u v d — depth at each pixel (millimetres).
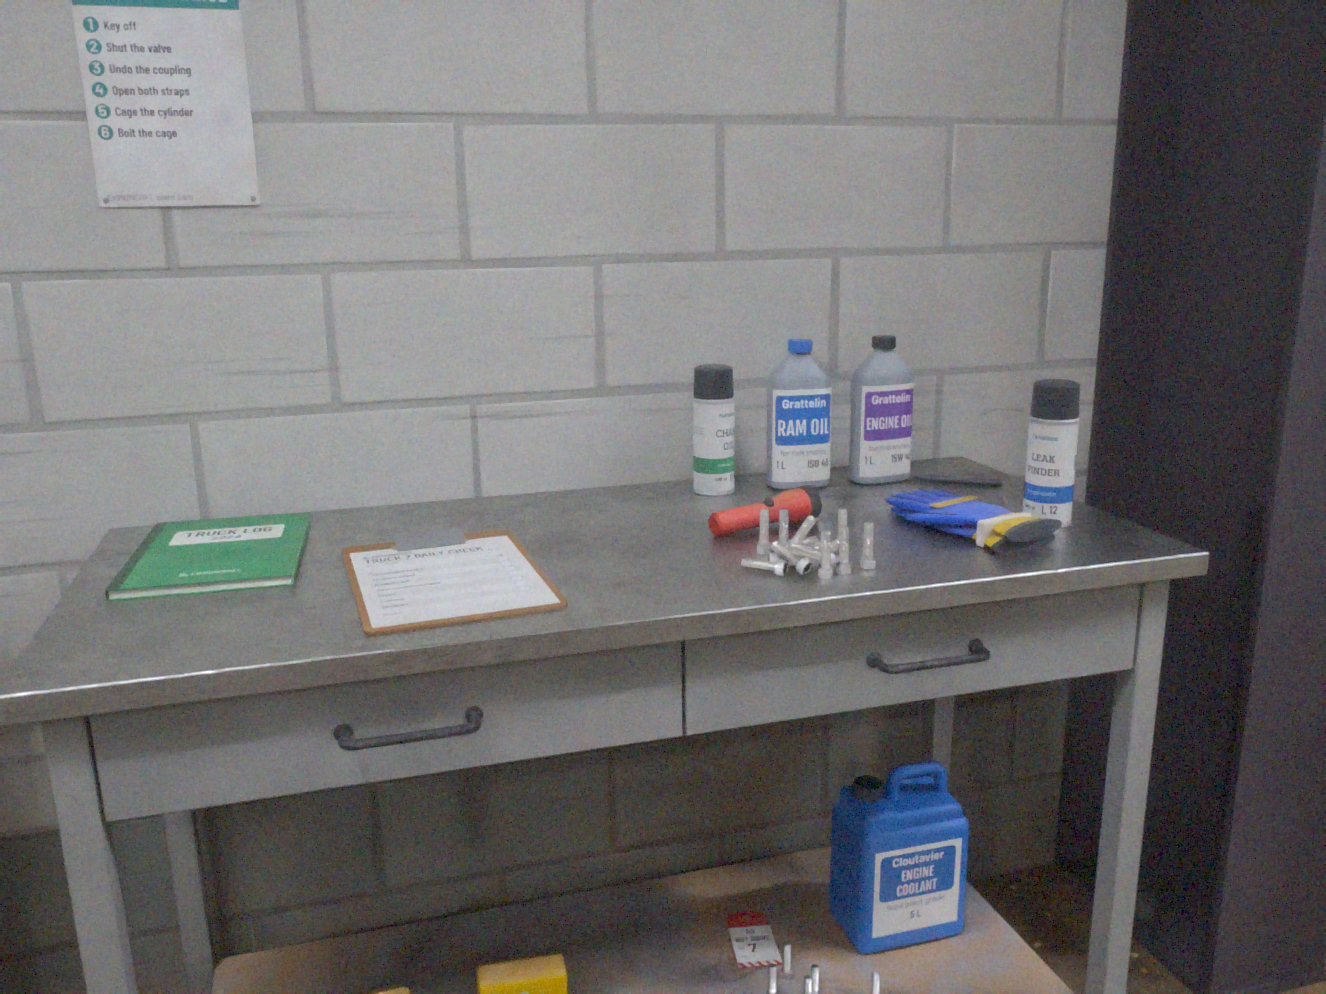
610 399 1787
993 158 1871
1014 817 2235
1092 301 1993
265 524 1556
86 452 1588
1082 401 2039
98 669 1103
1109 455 2057
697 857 2045
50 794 1690
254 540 1481
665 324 1782
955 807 1740
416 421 1708
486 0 1591
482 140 1636
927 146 1834
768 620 1257
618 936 1808
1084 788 2237
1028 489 1532
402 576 1355
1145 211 1952
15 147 1472
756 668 1304
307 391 1653
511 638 1175
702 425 1700
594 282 1734
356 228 1616
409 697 1193
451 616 1219
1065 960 2003
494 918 1859
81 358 1556
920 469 1874
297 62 1542
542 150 1663
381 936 1818
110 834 1167
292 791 1182
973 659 1341
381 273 1641
